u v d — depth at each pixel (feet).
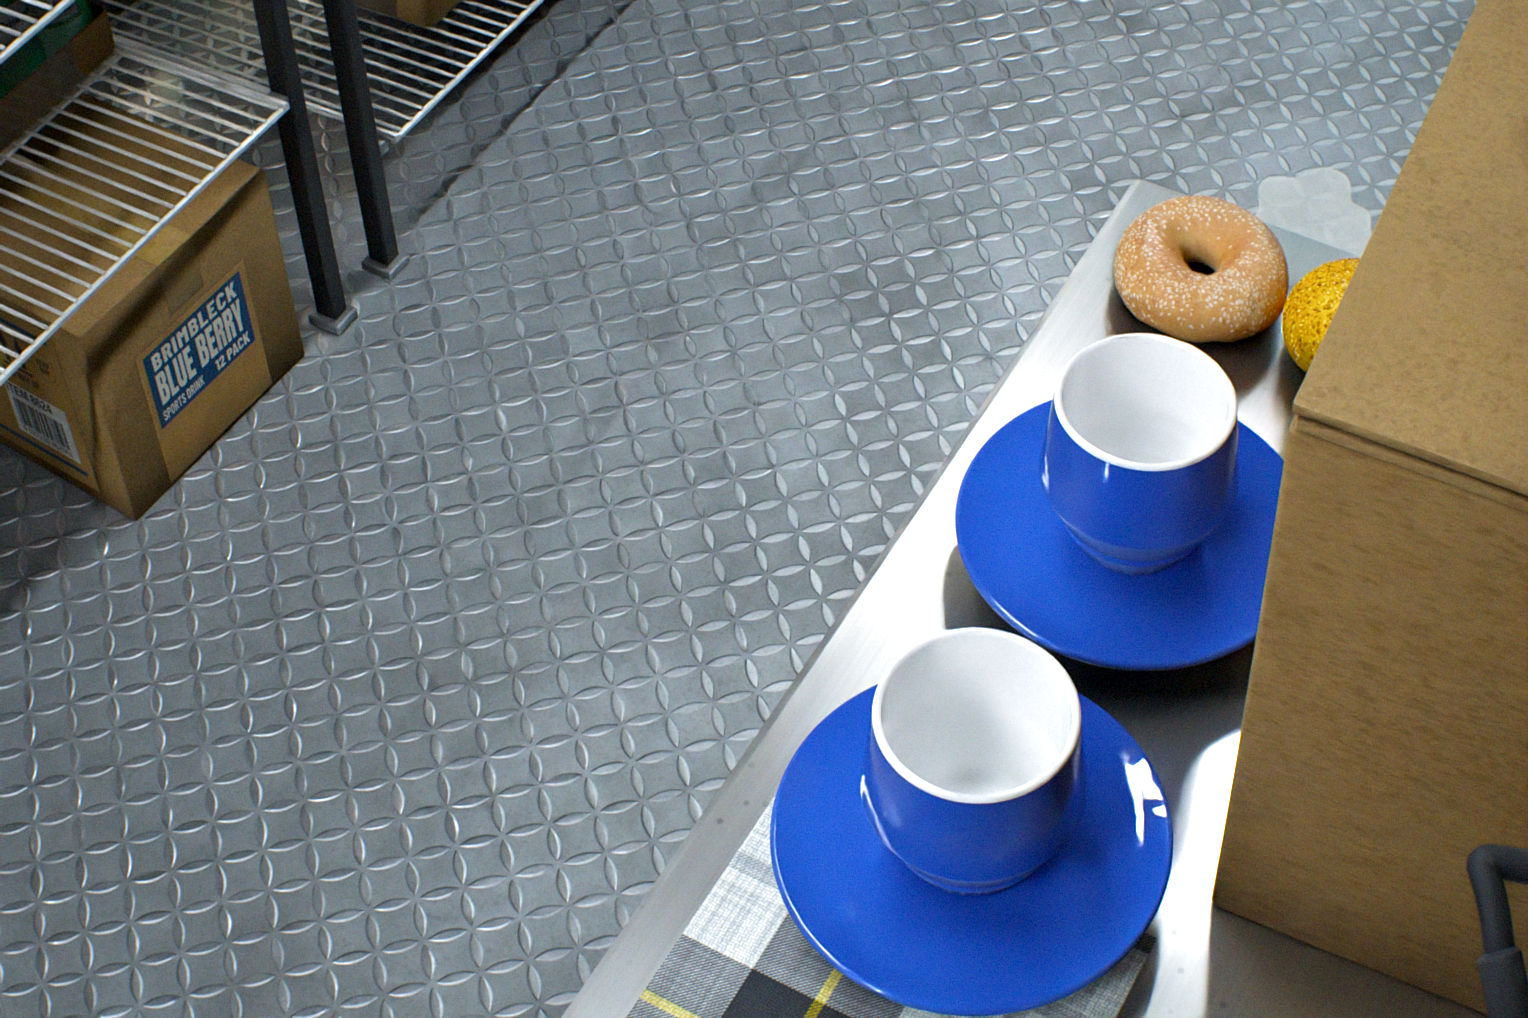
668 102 8.709
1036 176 8.309
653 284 7.997
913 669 2.734
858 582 7.022
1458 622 2.281
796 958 2.763
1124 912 2.715
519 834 6.439
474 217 8.297
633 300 7.945
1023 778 2.808
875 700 2.666
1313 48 8.794
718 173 8.399
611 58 8.924
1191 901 2.796
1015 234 8.093
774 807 2.839
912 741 2.807
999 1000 2.636
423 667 6.870
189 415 7.387
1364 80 8.643
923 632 3.112
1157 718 2.993
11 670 6.927
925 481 7.296
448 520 7.277
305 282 8.102
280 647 6.947
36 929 6.266
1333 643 2.394
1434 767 2.433
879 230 8.138
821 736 2.913
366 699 6.795
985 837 2.597
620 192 8.352
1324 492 2.266
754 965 2.759
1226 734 2.969
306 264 8.169
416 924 6.245
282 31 7.085
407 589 7.086
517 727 6.700
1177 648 2.995
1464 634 2.287
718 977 2.750
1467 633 2.284
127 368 7.034
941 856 2.628
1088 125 8.503
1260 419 3.357
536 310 7.935
